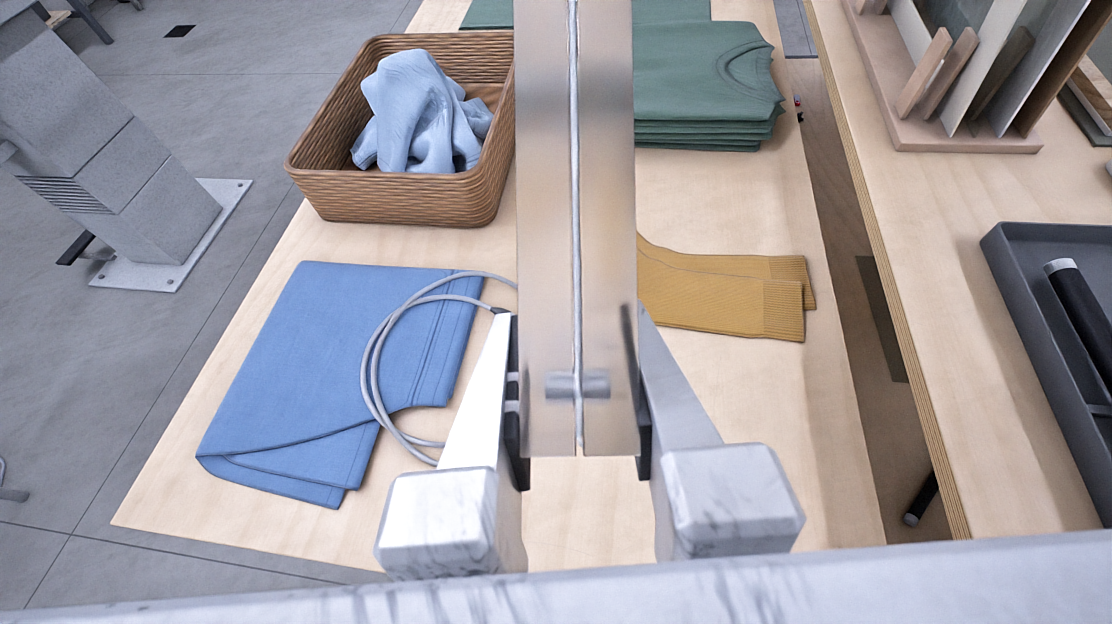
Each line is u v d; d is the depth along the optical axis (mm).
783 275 576
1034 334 409
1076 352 411
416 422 521
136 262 1858
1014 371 410
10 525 1336
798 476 454
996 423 388
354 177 617
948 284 463
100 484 1378
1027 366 411
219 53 2780
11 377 1622
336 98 733
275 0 3114
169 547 1262
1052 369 389
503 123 679
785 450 468
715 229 632
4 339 1719
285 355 567
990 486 363
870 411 991
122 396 1537
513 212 685
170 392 1528
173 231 1775
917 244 492
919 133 562
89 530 1307
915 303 455
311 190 652
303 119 2318
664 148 727
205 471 513
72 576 1245
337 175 619
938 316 445
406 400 523
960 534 358
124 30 3079
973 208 511
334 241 687
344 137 760
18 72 1301
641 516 447
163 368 1583
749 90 702
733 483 55
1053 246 472
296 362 561
